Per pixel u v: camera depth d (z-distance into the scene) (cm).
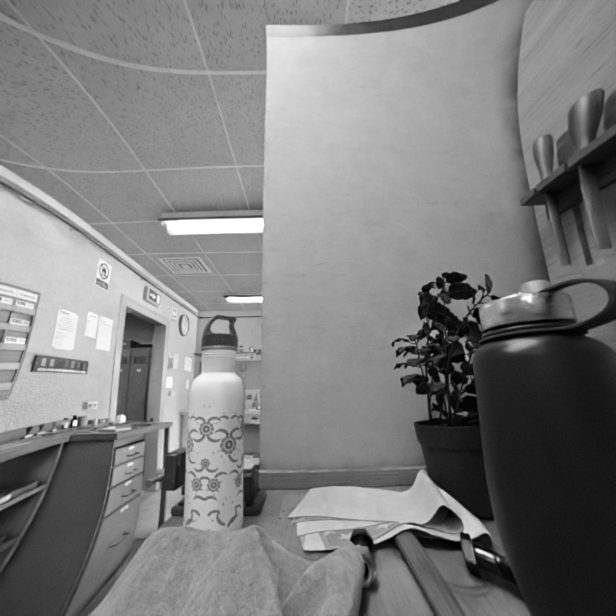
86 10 128.0
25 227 209.7
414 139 72.6
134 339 534.5
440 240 66.2
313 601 22.3
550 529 20.8
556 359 21.7
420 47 79.2
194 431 36.1
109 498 188.4
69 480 189.1
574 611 20.8
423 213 67.8
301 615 21.8
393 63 78.2
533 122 67.4
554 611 21.5
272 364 59.8
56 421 217.7
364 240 66.2
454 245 66.0
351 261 65.0
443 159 71.2
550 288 24.1
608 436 20.5
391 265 64.8
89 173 199.7
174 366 443.5
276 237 66.3
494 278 64.2
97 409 271.1
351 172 70.2
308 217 67.5
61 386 231.8
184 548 25.7
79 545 182.1
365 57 78.7
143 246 302.9
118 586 25.8
